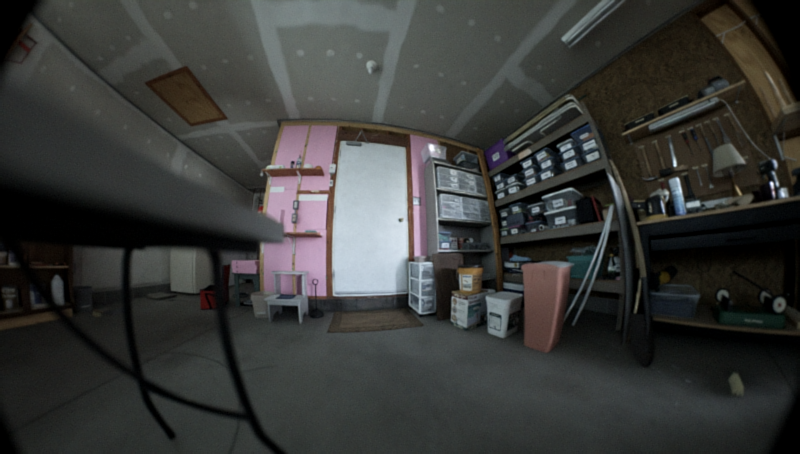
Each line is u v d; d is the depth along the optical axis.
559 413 0.333
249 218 0.225
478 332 1.229
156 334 0.549
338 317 1.662
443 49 1.024
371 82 1.442
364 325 1.488
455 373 0.754
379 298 2.016
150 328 0.567
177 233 0.121
